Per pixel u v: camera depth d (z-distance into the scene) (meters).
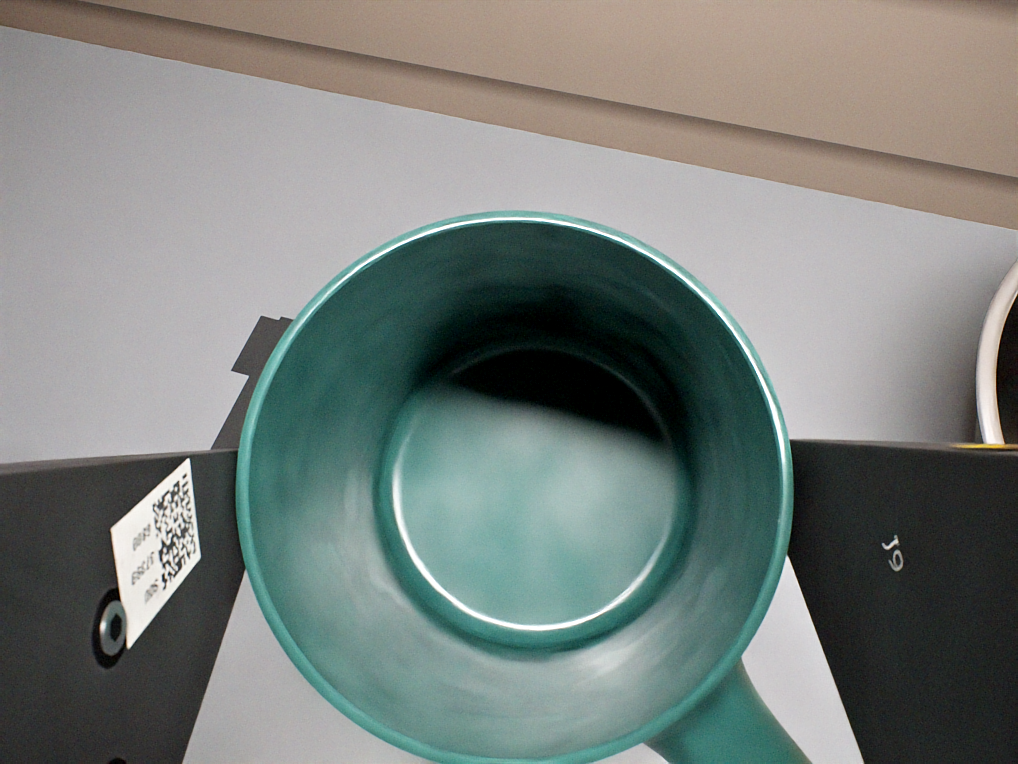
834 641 0.116
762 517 0.134
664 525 0.221
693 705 0.121
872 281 0.492
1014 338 0.407
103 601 0.088
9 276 0.507
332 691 0.124
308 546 0.154
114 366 0.475
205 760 0.375
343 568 0.171
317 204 0.529
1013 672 0.074
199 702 0.114
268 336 0.482
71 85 0.586
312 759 0.374
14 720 0.073
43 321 0.491
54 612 0.079
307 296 0.495
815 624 0.124
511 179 0.536
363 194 0.532
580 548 0.221
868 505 0.104
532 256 0.150
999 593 0.076
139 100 0.577
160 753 0.102
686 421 0.204
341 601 0.158
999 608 0.076
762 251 0.504
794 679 0.386
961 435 0.444
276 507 0.141
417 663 0.164
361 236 0.516
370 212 0.525
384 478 0.224
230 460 0.129
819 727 0.376
